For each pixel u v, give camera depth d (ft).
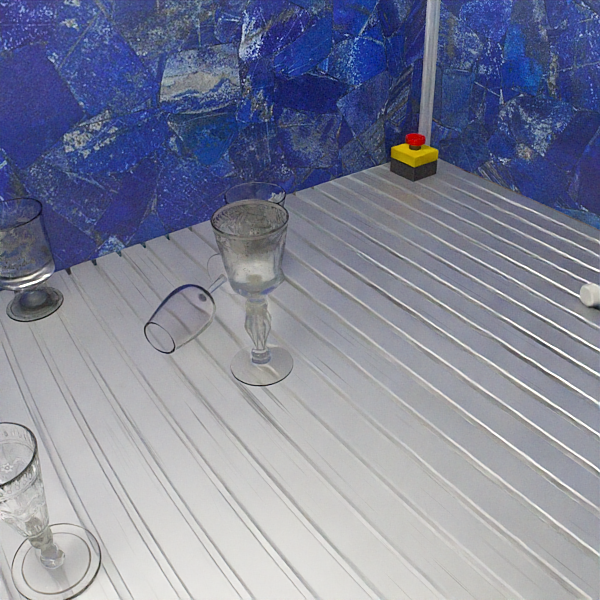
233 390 2.199
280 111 3.353
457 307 2.672
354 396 2.185
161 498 1.763
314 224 3.348
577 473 1.858
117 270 2.890
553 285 2.860
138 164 2.928
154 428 2.018
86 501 1.731
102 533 1.635
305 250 3.083
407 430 2.041
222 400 2.152
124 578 1.512
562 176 3.413
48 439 1.987
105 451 1.914
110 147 2.792
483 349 2.420
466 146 3.941
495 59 3.513
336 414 2.105
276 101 3.306
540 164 3.513
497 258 3.038
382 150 4.017
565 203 3.458
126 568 1.541
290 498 1.801
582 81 3.099
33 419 2.020
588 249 3.129
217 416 2.120
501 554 1.608
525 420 2.084
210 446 1.960
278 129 3.398
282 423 2.063
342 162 3.829
